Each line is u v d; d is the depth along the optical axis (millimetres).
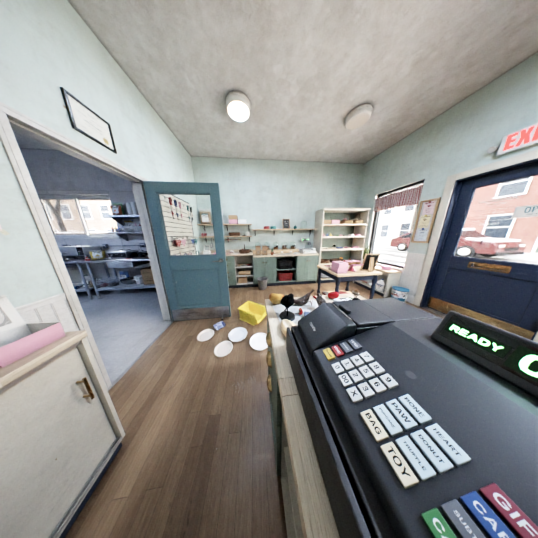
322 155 2941
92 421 680
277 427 580
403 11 1046
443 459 154
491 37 1195
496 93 1524
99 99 1157
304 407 303
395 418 195
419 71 1438
